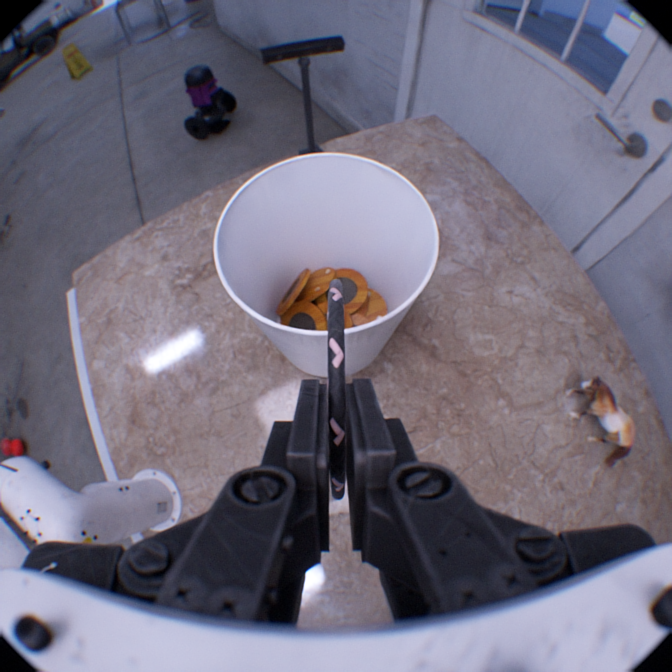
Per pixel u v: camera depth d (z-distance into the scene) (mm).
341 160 385
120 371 600
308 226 508
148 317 637
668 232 506
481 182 744
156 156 1792
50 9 4955
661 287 595
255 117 1870
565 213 833
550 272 658
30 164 1998
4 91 3724
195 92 1491
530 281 650
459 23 687
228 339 618
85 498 297
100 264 688
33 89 3006
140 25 3321
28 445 1196
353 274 593
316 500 54
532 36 2818
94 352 614
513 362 593
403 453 67
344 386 86
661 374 681
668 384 660
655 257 579
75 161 1889
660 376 687
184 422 567
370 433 61
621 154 534
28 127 2353
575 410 557
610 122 507
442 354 602
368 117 1540
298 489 56
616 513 475
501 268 660
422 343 609
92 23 4642
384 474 55
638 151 475
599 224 753
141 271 675
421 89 1076
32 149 2104
